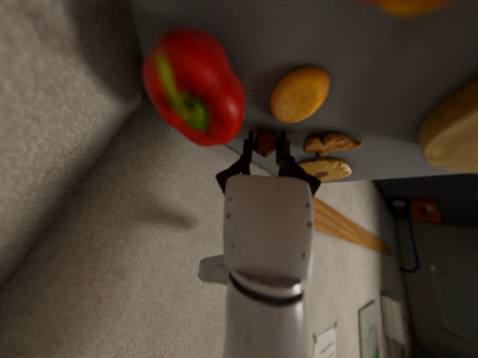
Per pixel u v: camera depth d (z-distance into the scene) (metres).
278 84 0.100
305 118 0.127
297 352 0.070
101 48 0.099
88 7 0.080
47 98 0.081
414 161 0.140
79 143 0.116
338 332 0.476
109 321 0.140
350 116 0.112
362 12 0.061
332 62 0.081
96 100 0.114
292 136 0.157
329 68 0.084
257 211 0.107
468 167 0.100
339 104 0.105
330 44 0.074
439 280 2.136
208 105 0.080
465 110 0.071
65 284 0.126
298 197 0.110
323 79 0.086
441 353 1.885
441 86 0.078
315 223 0.430
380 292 1.006
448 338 1.884
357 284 0.681
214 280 0.120
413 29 0.061
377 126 0.114
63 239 0.128
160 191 0.184
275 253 0.094
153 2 0.078
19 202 0.091
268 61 0.090
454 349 1.825
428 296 2.130
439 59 0.068
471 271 1.961
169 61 0.060
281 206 0.107
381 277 1.104
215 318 0.210
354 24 0.065
